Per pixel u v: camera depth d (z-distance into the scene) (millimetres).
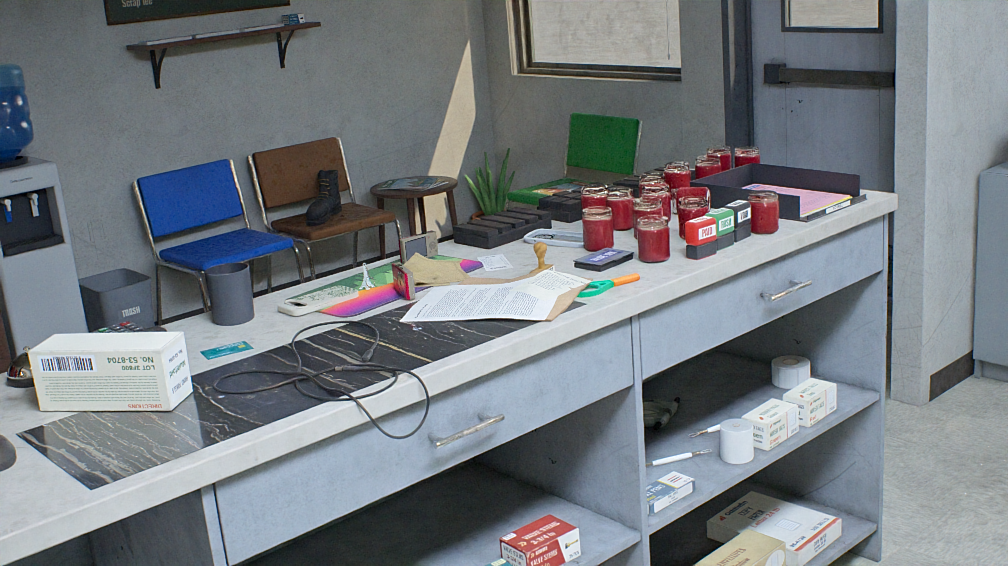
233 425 1754
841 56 4997
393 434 1895
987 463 3601
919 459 3669
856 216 2707
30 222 4679
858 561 3126
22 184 4527
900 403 4093
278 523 1770
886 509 3383
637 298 2221
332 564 2357
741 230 2516
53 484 1601
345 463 1839
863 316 2950
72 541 2120
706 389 3080
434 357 1971
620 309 2193
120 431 1764
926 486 3495
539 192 5664
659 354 2326
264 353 2058
